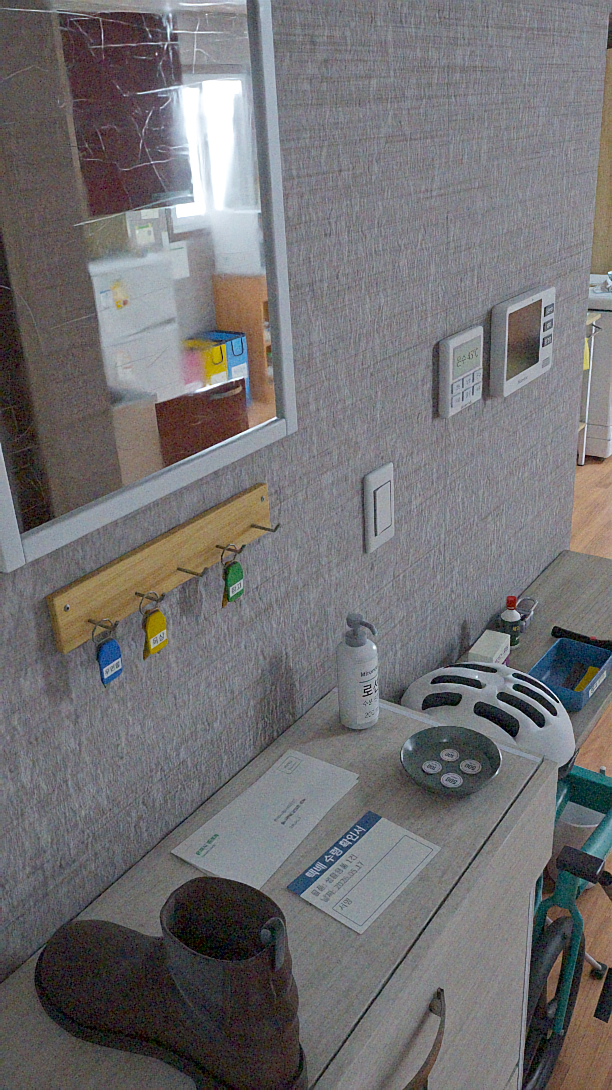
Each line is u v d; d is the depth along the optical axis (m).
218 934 0.773
